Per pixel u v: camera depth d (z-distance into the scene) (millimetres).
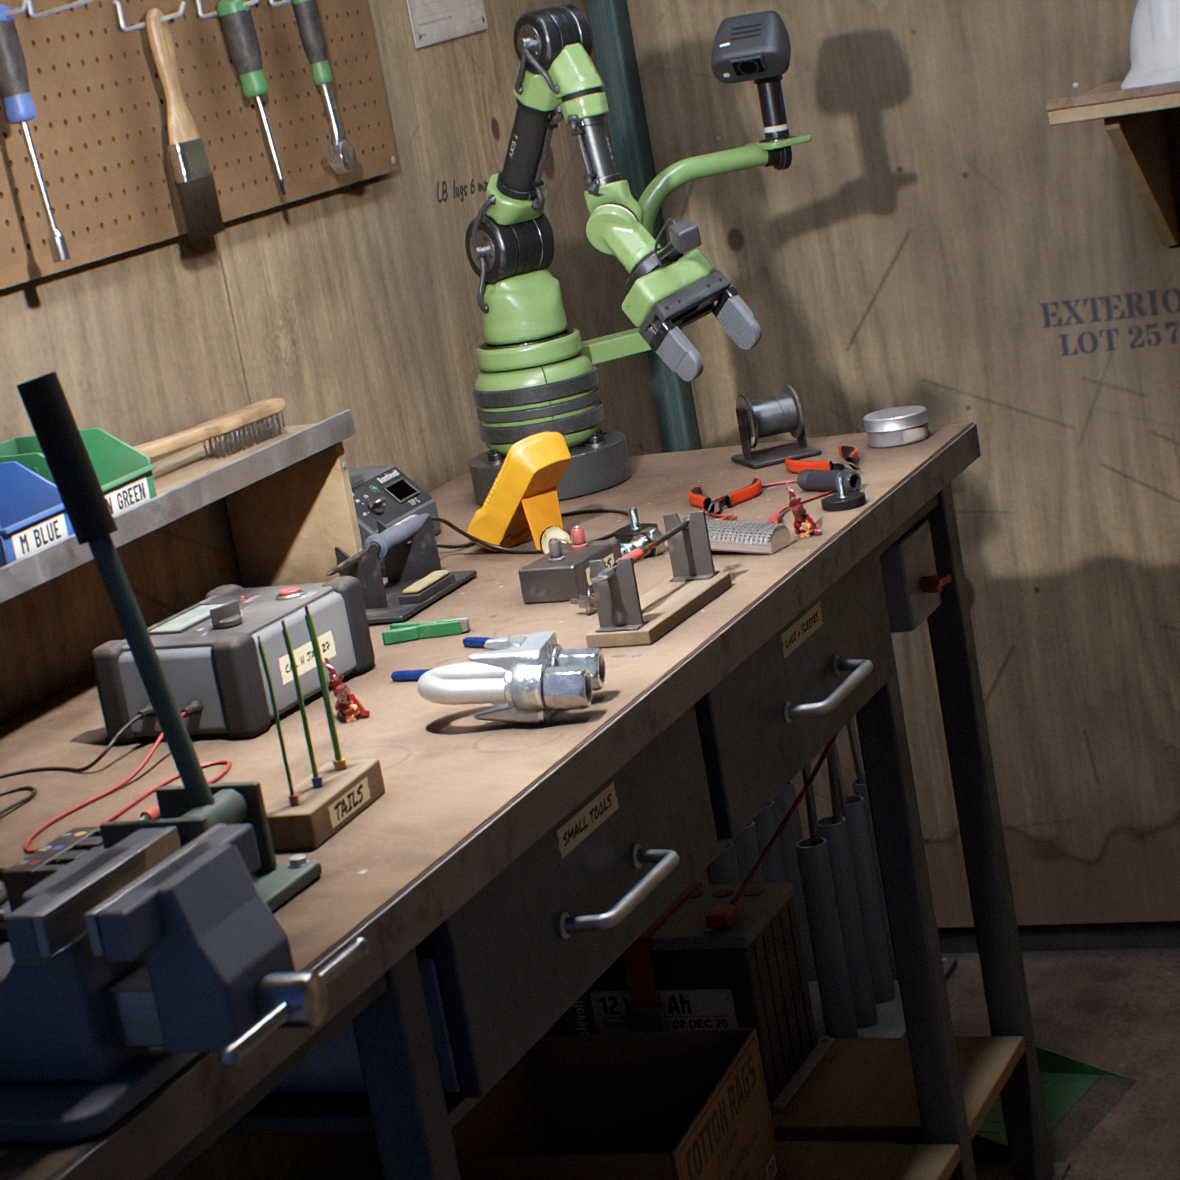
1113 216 3764
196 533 2886
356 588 2489
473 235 3137
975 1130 3086
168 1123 1601
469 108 3544
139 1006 1576
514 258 3137
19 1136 1549
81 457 1856
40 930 1525
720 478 3114
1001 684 3988
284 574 2928
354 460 3202
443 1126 1969
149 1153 1582
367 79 3258
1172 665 3889
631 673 2336
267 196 3029
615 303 3918
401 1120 1947
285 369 3076
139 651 1873
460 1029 1991
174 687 2361
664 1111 3041
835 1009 3792
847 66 3846
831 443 3204
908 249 3879
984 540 3944
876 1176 2986
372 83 3269
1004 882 3261
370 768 2091
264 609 2433
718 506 2915
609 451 3168
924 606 3065
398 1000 1926
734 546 2704
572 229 3804
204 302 2935
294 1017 1548
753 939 3190
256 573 2940
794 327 3968
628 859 2261
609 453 3168
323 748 2272
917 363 3915
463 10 3543
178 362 2880
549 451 2864
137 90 2812
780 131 3340
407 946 1874
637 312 2967
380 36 3340
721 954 3183
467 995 1989
